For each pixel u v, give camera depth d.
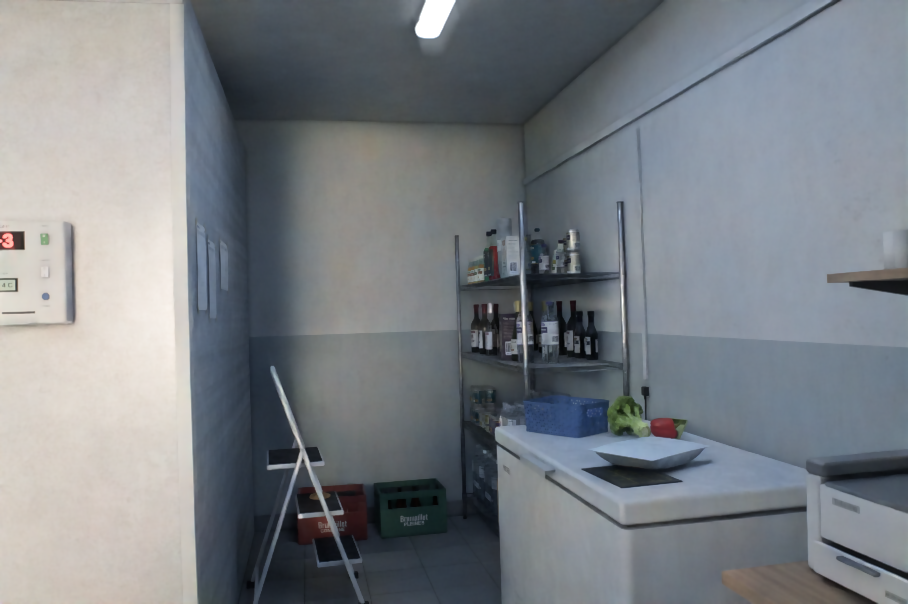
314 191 4.563
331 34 3.173
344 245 4.590
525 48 3.420
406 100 4.213
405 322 4.651
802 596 1.360
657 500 1.739
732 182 2.483
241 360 3.936
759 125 2.323
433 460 4.663
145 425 2.178
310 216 4.554
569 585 2.090
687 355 2.814
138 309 2.183
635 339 3.263
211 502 2.595
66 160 2.154
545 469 2.189
